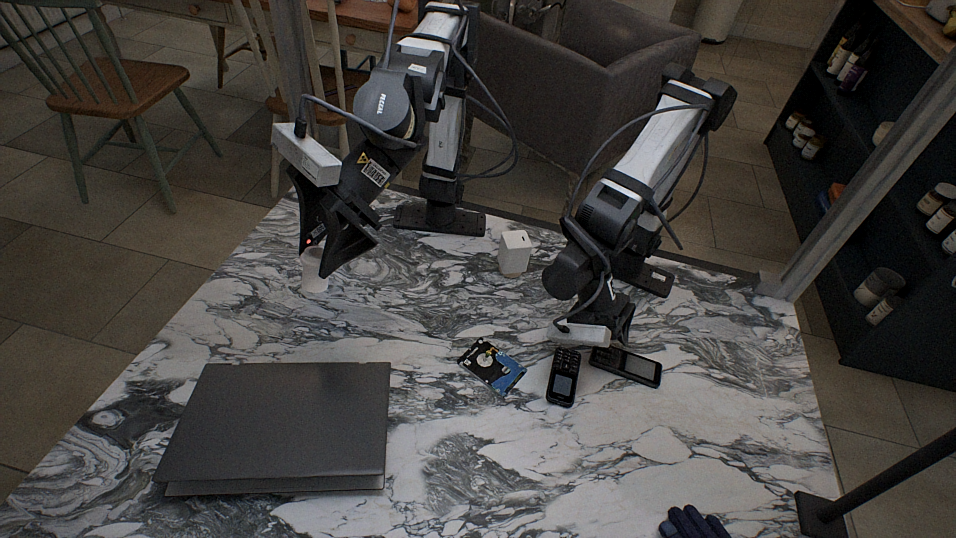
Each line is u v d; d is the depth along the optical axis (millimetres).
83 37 3173
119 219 2058
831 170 2428
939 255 1544
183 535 638
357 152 567
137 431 725
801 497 728
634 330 937
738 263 2193
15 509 642
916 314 1618
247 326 869
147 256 1930
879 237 1987
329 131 2654
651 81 1962
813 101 2730
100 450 702
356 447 683
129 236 1996
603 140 1954
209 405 722
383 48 1896
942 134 1789
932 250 1559
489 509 691
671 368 883
